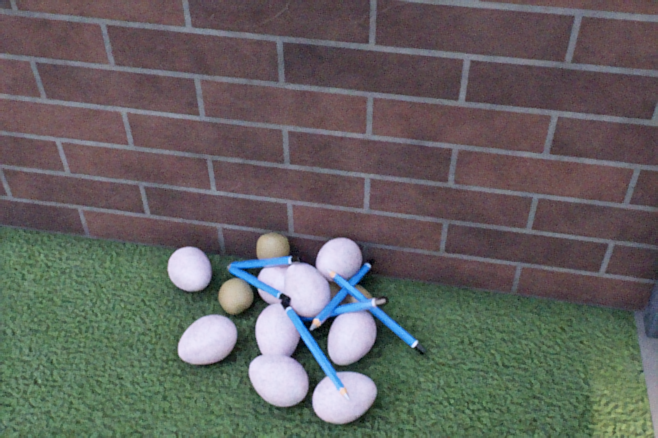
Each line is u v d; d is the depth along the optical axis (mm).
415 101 855
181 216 1054
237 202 1015
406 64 825
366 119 885
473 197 934
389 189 951
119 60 893
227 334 917
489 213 947
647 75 783
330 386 852
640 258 951
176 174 1001
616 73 787
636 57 771
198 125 938
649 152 844
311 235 1032
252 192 998
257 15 819
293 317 916
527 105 832
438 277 1042
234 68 870
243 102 901
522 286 1023
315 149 929
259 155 952
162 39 862
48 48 900
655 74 780
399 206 967
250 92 889
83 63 906
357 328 918
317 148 927
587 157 864
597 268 976
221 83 888
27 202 1093
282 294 931
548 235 954
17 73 935
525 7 757
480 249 992
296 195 987
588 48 774
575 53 781
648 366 949
